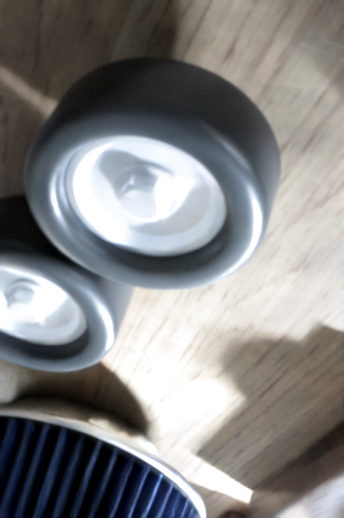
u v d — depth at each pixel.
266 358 0.265
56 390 0.317
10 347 0.211
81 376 0.302
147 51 0.150
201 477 0.373
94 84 0.128
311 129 0.166
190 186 0.148
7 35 0.147
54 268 0.171
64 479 0.279
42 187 0.144
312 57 0.145
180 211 0.156
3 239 0.167
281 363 0.266
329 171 0.178
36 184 0.143
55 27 0.145
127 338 0.270
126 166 0.145
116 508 0.289
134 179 0.145
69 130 0.127
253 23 0.138
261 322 0.246
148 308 0.250
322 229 0.199
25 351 0.212
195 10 0.137
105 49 0.150
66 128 0.127
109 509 0.287
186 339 0.264
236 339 0.258
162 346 0.271
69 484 0.281
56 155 0.134
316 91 0.154
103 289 0.182
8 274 0.187
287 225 0.200
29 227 0.170
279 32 0.140
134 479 0.299
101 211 0.159
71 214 0.156
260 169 0.137
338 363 0.259
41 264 0.170
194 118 0.124
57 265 0.171
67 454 0.295
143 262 0.167
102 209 0.159
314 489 0.297
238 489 0.378
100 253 0.164
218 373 0.281
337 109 0.158
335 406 0.286
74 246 0.161
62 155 0.134
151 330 0.262
